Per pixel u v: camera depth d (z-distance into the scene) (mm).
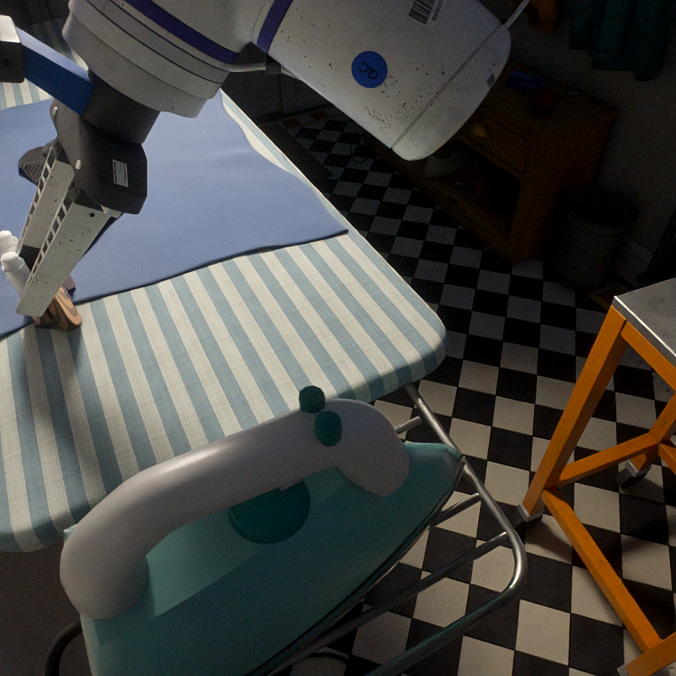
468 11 301
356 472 268
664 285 733
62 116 365
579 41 1504
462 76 302
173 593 247
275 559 260
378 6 287
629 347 1559
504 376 1510
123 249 525
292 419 244
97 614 237
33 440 380
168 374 416
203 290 480
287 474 236
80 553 219
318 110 2699
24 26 1975
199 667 249
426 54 297
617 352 770
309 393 246
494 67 305
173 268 501
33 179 622
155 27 294
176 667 243
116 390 407
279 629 271
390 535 305
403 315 447
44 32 1019
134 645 235
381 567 319
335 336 435
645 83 1465
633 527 1200
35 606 458
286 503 267
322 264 496
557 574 1140
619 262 1759
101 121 340
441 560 1175
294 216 549
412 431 1403
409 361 415
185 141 672
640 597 1097
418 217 2038
